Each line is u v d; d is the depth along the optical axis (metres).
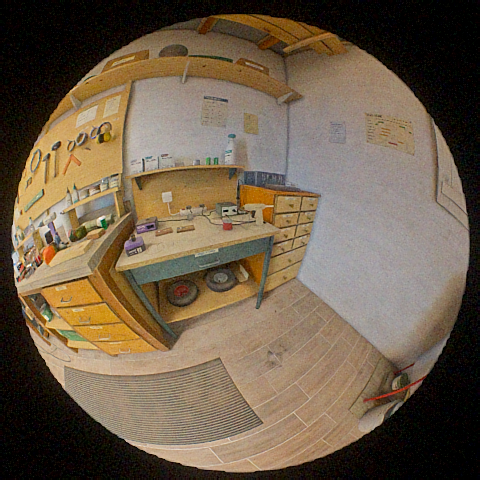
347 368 0.455
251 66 0.344
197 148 0.780
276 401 0.383
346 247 0.855
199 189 0.923
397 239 0.440
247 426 0.217
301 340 0.798
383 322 0.492
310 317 0.985
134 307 0.494
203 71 0.348
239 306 1.134
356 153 0.551
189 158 0.793
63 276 0.147
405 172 0.261
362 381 0.278
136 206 0.733
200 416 0.263
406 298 0.338
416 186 0.214
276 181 0.970
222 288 0.951
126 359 0.471
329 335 0.782
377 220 0.571
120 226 0.528
